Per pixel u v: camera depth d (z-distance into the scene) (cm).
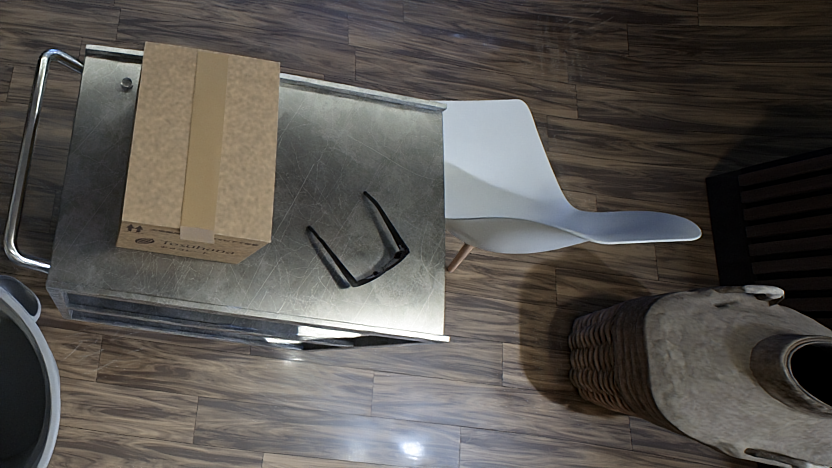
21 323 115.6
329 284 92.5
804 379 140.9
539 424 162.7
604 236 94.1
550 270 173.5
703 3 195.1
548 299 171.4
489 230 112.9
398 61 190.4
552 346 168.0
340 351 168.4
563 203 128.2
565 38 192.8
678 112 185.8
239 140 78.9
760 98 186.6
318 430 163.3
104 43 191.5
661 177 180.5
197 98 80.3
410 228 94.6
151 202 76.9
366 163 97.2
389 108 99.6
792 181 161.0
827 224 153.9
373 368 167.1
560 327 169.3
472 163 137.8
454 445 161.6
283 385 166.3
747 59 189.9
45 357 99.4
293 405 165.0
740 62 189.7
